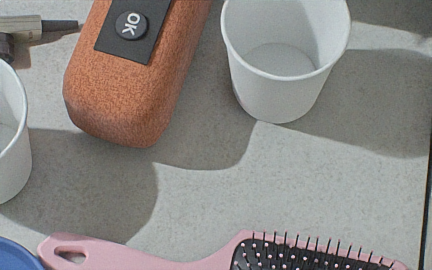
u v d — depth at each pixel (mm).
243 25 709
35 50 750
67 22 750
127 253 681
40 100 735
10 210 705
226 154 723
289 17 718
